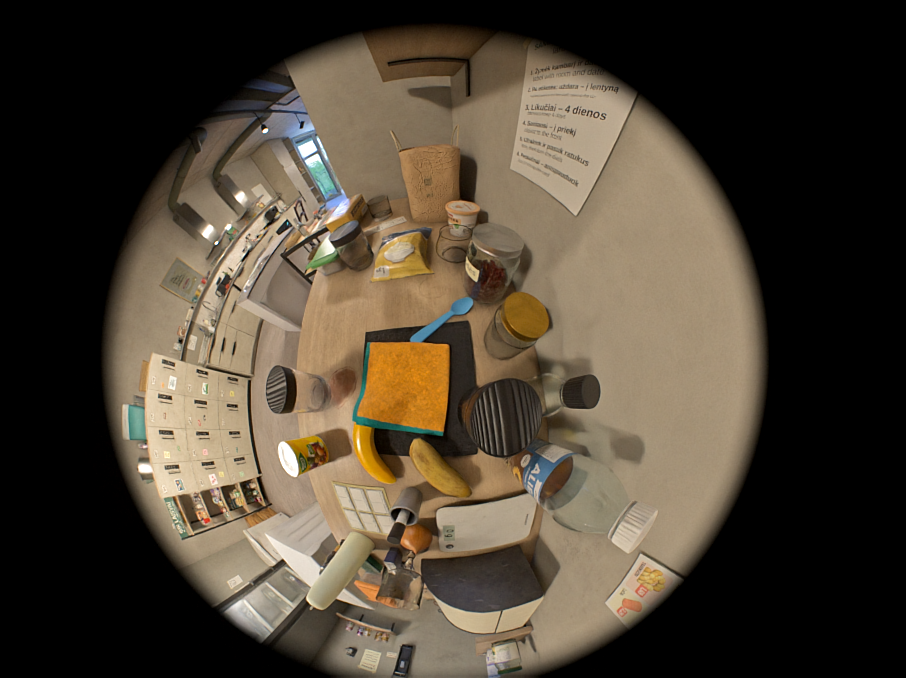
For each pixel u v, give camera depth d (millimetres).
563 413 210
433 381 284
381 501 237
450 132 180
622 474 58
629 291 65
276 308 991
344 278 380
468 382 286
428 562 166
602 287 102
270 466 1044
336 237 252
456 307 322
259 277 680
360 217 441
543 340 264
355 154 222
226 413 744
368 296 353
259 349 1481
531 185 126
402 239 335
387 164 322
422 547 156
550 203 117
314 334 345
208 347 543
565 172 53
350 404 296
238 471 580
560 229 130
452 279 345
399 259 333
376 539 205
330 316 352
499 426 142
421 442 237
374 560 171
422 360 294
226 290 765
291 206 1448
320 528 407
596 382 92
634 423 65
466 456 257
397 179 416
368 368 299
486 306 323
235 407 934
